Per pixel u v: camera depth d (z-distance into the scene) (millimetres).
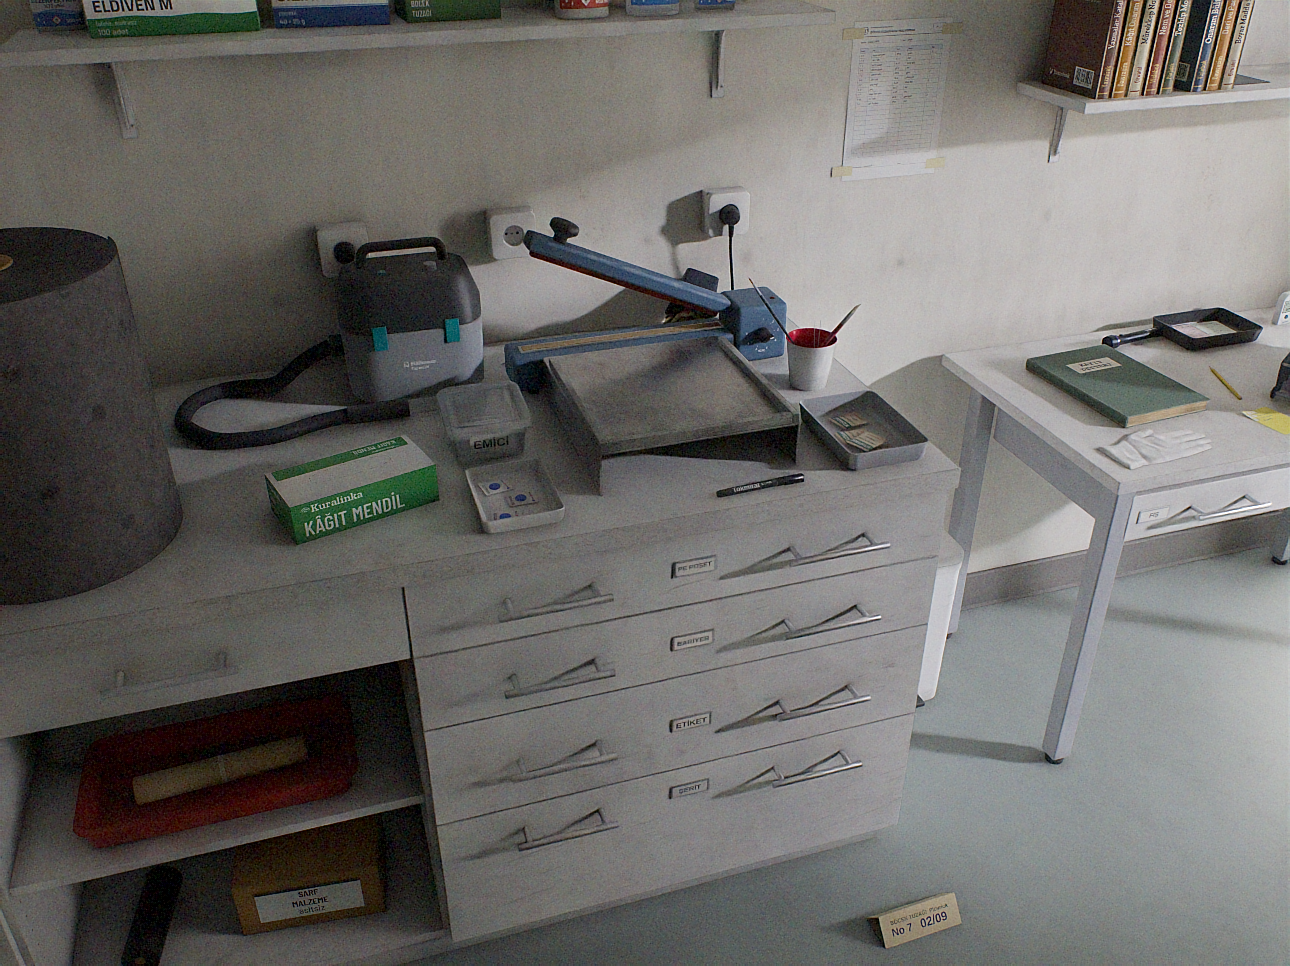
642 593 1666
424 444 1789
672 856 1974
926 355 2485
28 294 1270
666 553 1644
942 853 2198
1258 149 2496
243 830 1705
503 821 1804
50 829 1708
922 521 1772
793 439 1721
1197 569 3045
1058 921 2060
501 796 1776
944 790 2343
